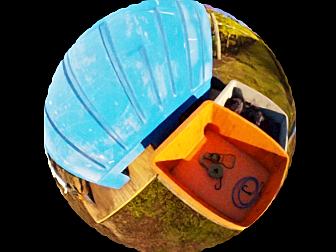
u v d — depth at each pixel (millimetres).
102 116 298
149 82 381
